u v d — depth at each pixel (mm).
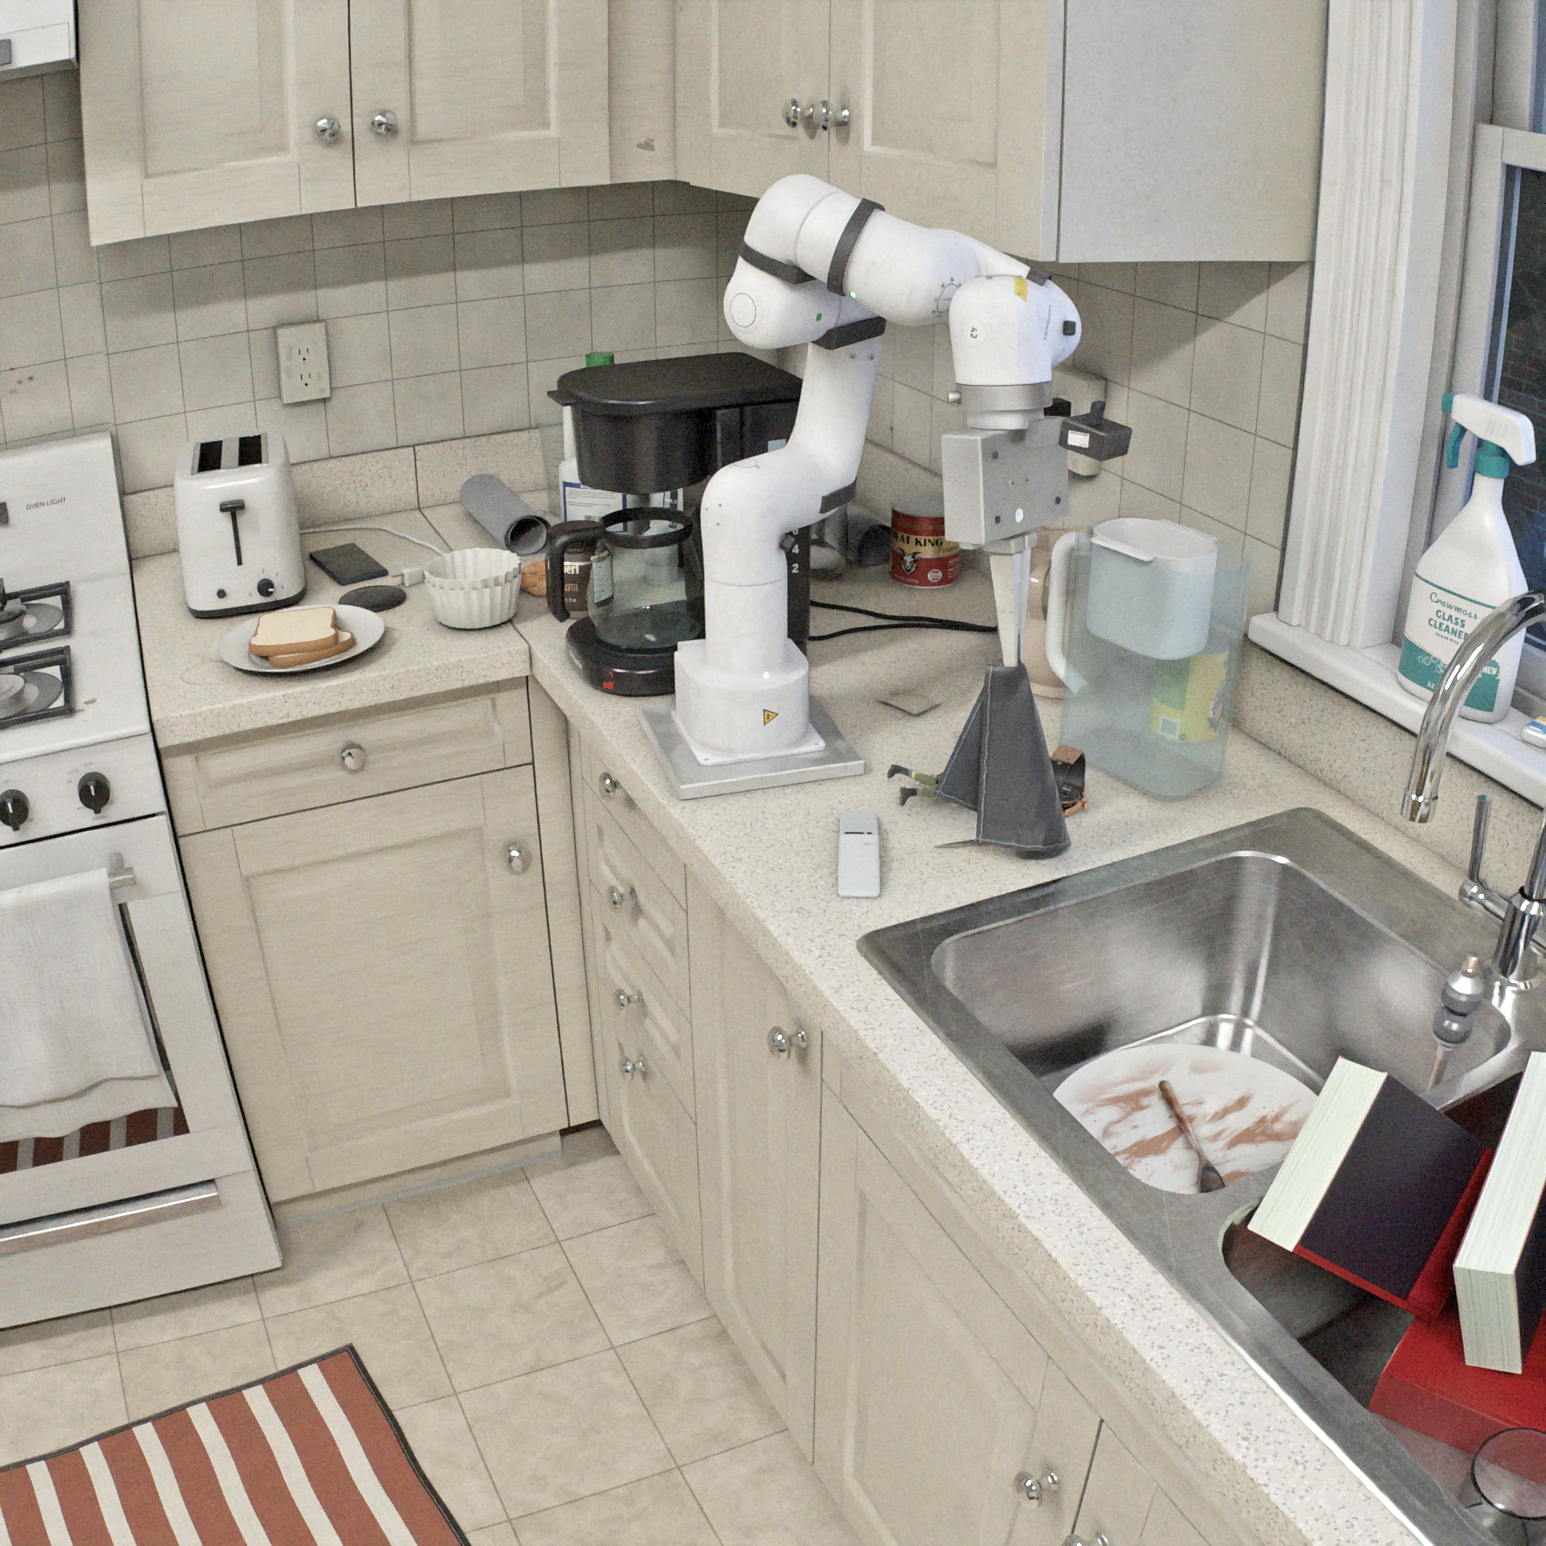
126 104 1549
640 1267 2069
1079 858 1334
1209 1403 781
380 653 1752
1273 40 1211
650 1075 1883
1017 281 1121
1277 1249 965
